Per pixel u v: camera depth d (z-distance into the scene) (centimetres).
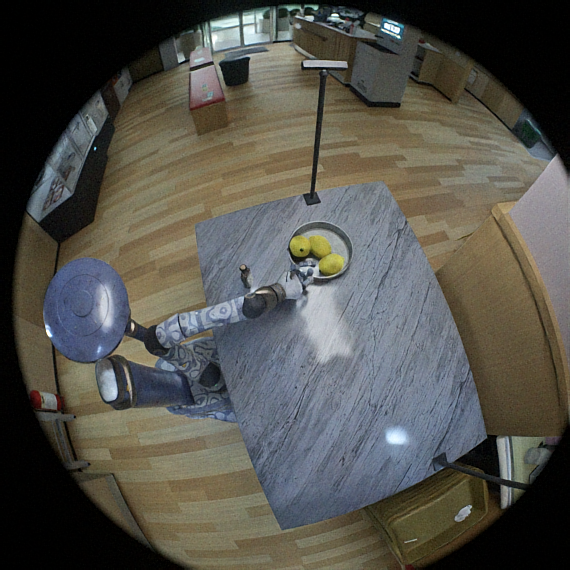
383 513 84.4
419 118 268.8
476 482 79.6
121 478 127.7
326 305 95.2
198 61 257.4
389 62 197.0
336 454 78.4
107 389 58.6
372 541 122.5
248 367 87.2
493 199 227.1
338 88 283.2
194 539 116.6
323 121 248.3
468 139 265.9
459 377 87.6
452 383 86.8
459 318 98.5
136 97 297.6
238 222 105.3
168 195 208.0
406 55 184.9
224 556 112.9
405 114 268.7
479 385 91.4
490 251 71.0
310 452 78.5
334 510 70.7
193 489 133.5
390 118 260.7
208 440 147.1
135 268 183.8
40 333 137.1
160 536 112.4
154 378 85.2
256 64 318.0
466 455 114.0
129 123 261.1
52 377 138.5
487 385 85.8
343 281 98.4
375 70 210.9
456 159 243.6
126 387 64.0
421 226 205.0
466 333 95.6
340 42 221.1
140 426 145.3
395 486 73.9
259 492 136.8
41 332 139.0
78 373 152.0
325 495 72.9
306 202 108.5
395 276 99.9
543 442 69.9
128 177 218.4
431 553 64.3
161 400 85.0
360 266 100.7
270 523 128.3
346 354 89.8
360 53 211.7
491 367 82.3
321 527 128.2
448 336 92.8
